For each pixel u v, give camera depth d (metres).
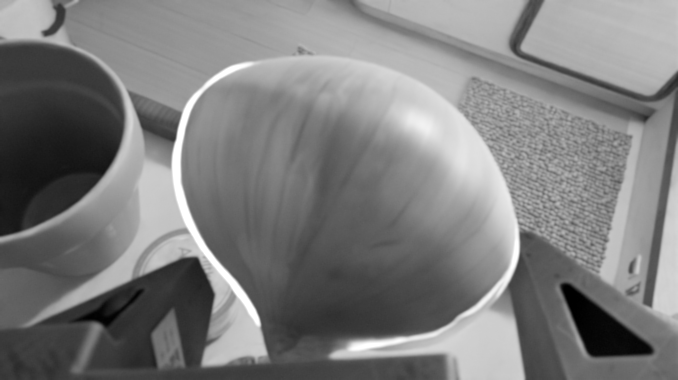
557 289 0.108
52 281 0.389
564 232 1.461
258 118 0.095
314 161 0.090
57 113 0.372
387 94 0.094
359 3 1.819
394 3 1.689
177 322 0.115
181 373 0.076
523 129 1.616
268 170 0.093
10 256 0.281
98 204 0.291
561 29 1.499
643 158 1.563
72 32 1.702
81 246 0.326
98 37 1.699
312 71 0.097
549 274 0.112
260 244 0.099
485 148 0.108
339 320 0.106
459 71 1.732
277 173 0.092
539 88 1.719
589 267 1.410
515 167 1.547
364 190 0.089
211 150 0.101
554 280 0.110
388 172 0.090
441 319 0.106
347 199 0.090
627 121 1.677
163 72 1.649
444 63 1.745
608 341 0.106
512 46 1.620
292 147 0.091
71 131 0.387
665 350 0.095
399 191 0.090
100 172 0.419
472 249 0.098
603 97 1.705
